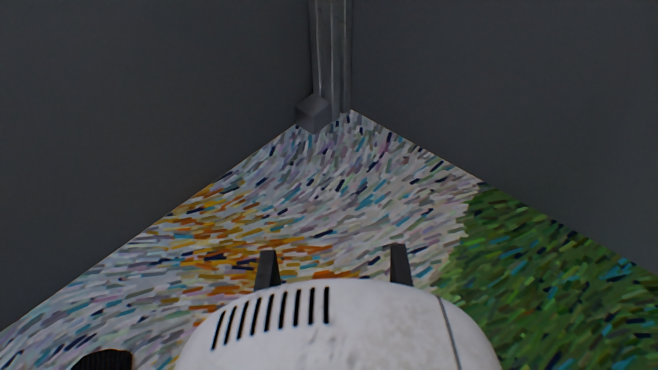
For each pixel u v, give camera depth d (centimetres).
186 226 57.9
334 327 9.0
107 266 54.3
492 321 49.2
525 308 50.1
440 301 10.4
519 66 49.2
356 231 57.0
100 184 49.4
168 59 48.1
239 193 61.3
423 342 9.0
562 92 47.6
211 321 10.4
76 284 52.8
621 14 40.1
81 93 42.9
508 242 55.6
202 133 56.8
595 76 44.5
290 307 9.6
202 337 10.1
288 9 57.4
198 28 49.0
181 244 56.1
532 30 46.1
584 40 43.3
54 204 46.5
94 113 44.9
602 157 48.8
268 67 59.8
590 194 52.3
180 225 58.0
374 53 62.1
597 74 44.3
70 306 51.0
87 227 50.9
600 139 47.8
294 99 67.0
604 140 47.6
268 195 61.0
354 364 8.4
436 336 9.3
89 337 48.7
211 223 58.2
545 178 55.1
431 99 60.0
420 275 52.9
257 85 59.9
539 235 56.2
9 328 49.4
